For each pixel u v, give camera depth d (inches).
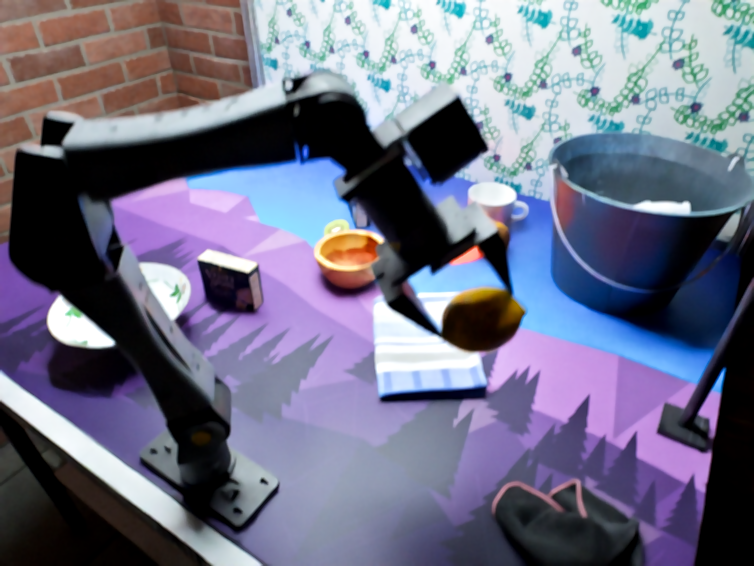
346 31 52.91
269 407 30.52
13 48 55.83
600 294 36.23
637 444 28.50
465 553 23.85
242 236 45.47
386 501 25.85
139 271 19.99
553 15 42.10
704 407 30.53
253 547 24.07
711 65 38.26
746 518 60.17
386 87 53.76
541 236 45.45
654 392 31.43
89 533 59.79
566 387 31.73
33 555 57.86
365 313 37.25
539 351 34.19
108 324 19.02
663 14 38.22
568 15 41.53
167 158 16.03
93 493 53.93
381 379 31.52
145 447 27.88
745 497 58.82
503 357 33.76
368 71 53.93
